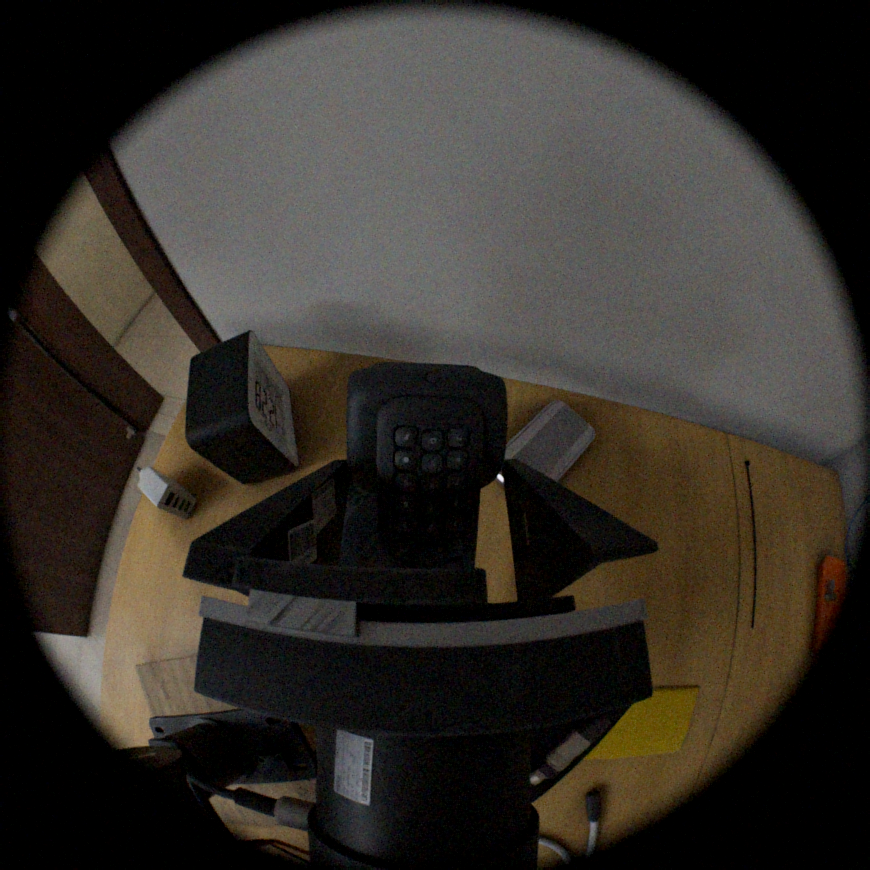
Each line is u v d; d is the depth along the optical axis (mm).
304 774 153
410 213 223
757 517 253
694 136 97
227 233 254
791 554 224
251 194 212
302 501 98
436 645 54
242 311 369
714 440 300
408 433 139
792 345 187
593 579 247
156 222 230
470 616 68
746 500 264
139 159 149
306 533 99
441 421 141
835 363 163
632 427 311
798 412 251
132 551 258
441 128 153
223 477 299
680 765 143
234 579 56
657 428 310
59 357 662
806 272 122
